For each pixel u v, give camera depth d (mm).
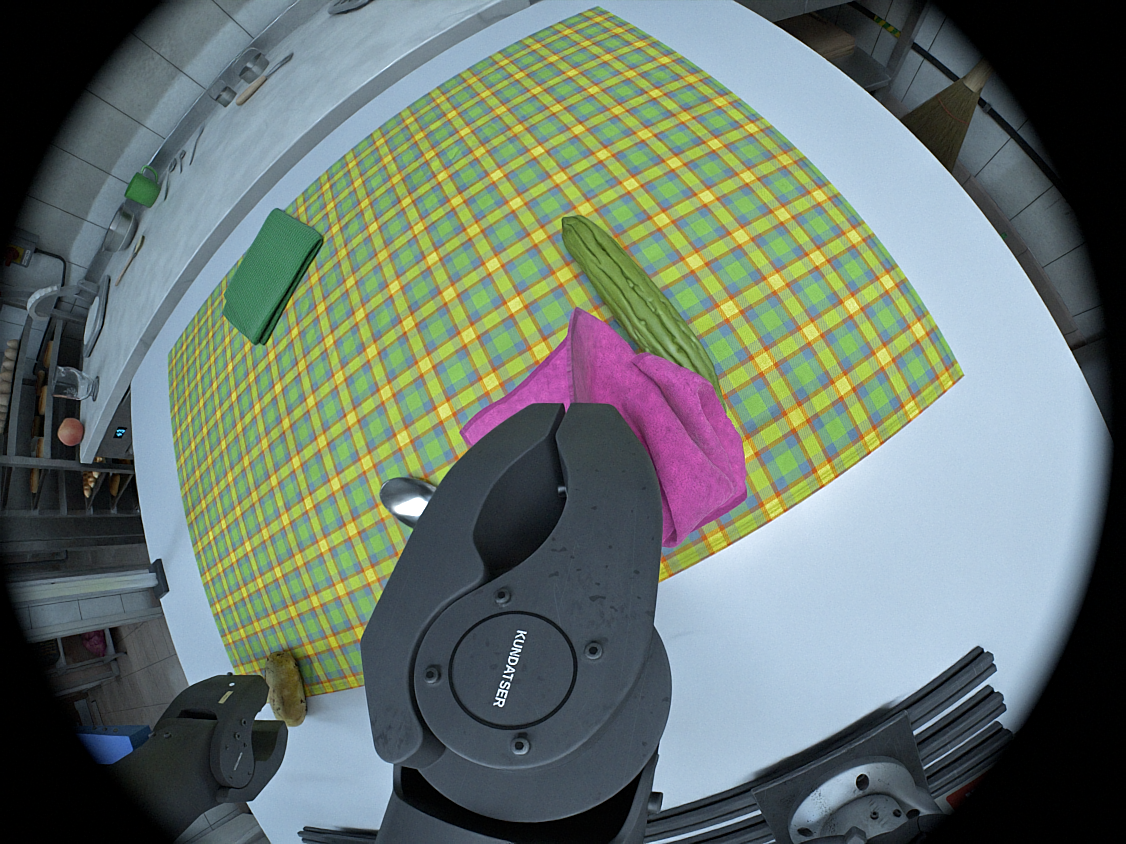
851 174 256
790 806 184
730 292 278
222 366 445
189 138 715
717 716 239
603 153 322
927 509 214
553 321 314
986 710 150
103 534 1004
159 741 143
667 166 304
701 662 251
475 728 62
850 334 248
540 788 60
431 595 87
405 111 410
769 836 187
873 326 242
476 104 376
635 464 112
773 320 267
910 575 211
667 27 325
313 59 532
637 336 265
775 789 192
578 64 347
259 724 255
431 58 457
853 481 237
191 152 671
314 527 360
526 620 80
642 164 311
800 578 240
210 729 177
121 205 681
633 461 114
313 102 482
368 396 356
